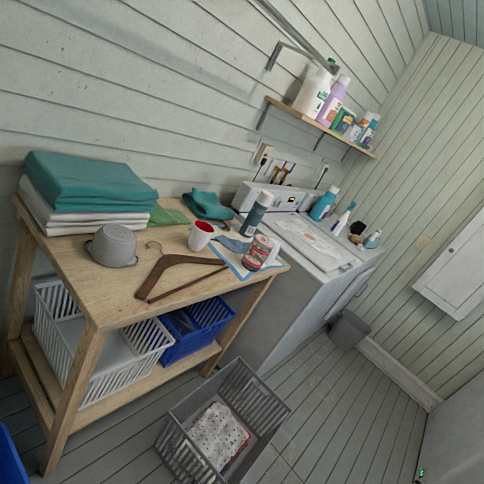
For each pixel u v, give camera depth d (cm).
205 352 161.2
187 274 103.5
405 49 223.3
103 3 83.9
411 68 239.5
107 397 119.5
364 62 196.4
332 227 218.8
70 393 88.4
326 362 245.9
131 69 100.2
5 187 95.9
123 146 115.7
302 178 238.6
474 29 194.5
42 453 117.8
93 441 129.2
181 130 129.8
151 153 126.5
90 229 96.1
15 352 119.4
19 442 117.2
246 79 137.4
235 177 178.0
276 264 140.5
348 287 221.9
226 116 142.6
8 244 108.2
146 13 92.4
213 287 104.1
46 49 81.3
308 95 152.2
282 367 218.7
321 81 149.6
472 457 151.5
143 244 106.3
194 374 180.8
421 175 242.1
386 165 257.0
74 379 85.8
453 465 159.8
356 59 187.5
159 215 126.9
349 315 279.8
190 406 147.3
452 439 181.8
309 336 257.6
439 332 243.5
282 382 207.0
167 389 164.9
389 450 198.2
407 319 257.0
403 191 250.9
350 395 226.0
